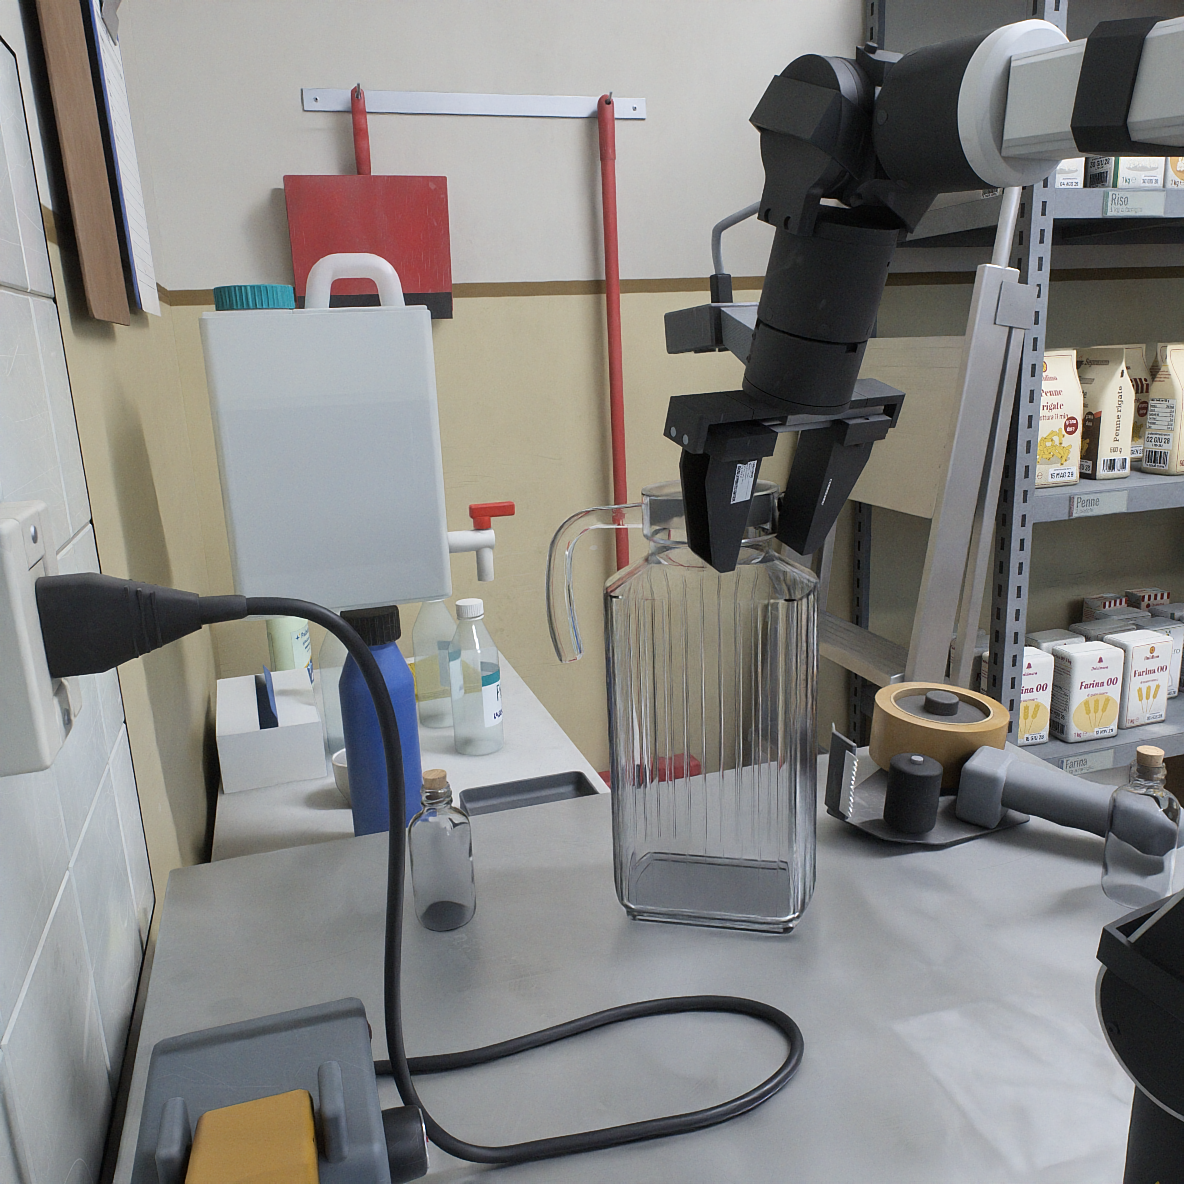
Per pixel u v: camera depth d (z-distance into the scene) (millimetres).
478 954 615
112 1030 587
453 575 1788
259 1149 319
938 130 394
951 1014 544
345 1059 393
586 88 1672
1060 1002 550
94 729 637
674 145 1737
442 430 1725
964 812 737
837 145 432
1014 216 1421
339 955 620
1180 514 2266
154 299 1161
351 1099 372
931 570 1515
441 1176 452
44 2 683
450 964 606
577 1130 475
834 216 481
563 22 1638
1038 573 2182
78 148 749
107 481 794
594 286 1749
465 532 1007
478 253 1678
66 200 759
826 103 427
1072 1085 490
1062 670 1747
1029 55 364
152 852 798
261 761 1245
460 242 1666
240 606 366
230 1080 384
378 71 1572
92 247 755
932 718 801
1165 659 1795
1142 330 2122
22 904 443
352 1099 372
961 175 403
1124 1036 359
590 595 1876
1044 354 1621
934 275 1945
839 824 759
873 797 775
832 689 2087
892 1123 471
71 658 349
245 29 1505
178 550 1257
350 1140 353
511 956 612
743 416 499
